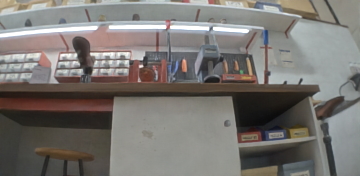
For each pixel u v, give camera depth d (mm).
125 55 1583
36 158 1361
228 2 1810
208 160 849
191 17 1876
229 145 881
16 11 1631
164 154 848
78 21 1830
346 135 1333
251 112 1238
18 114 1180
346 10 2749
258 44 1941
